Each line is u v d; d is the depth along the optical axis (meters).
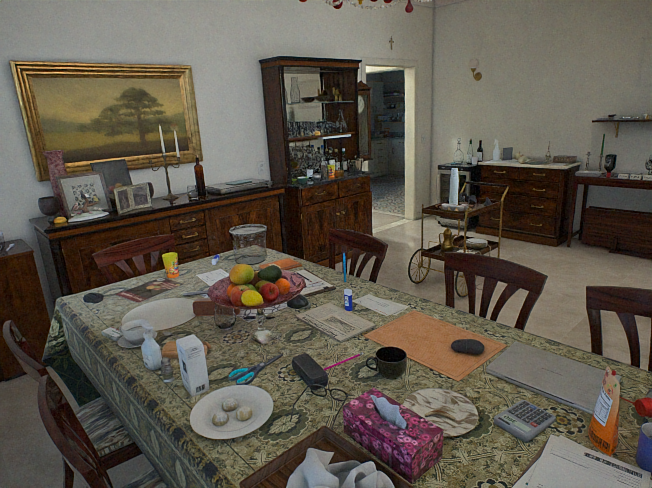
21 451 2.270
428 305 1.925
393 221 6.427
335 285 2.206
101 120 3.395
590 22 4.632
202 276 2.424
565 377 1.349
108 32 3.340
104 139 3.433
